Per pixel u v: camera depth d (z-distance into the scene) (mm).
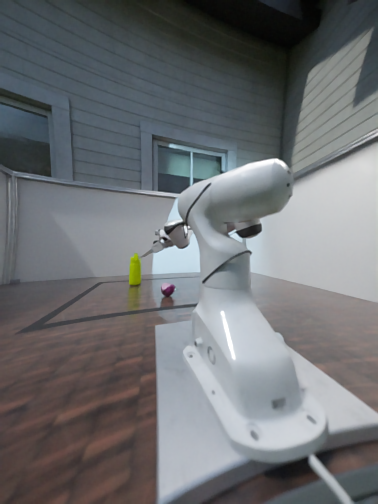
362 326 517
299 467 196
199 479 171
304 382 273
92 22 1526
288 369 228
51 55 1434
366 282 784
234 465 180
